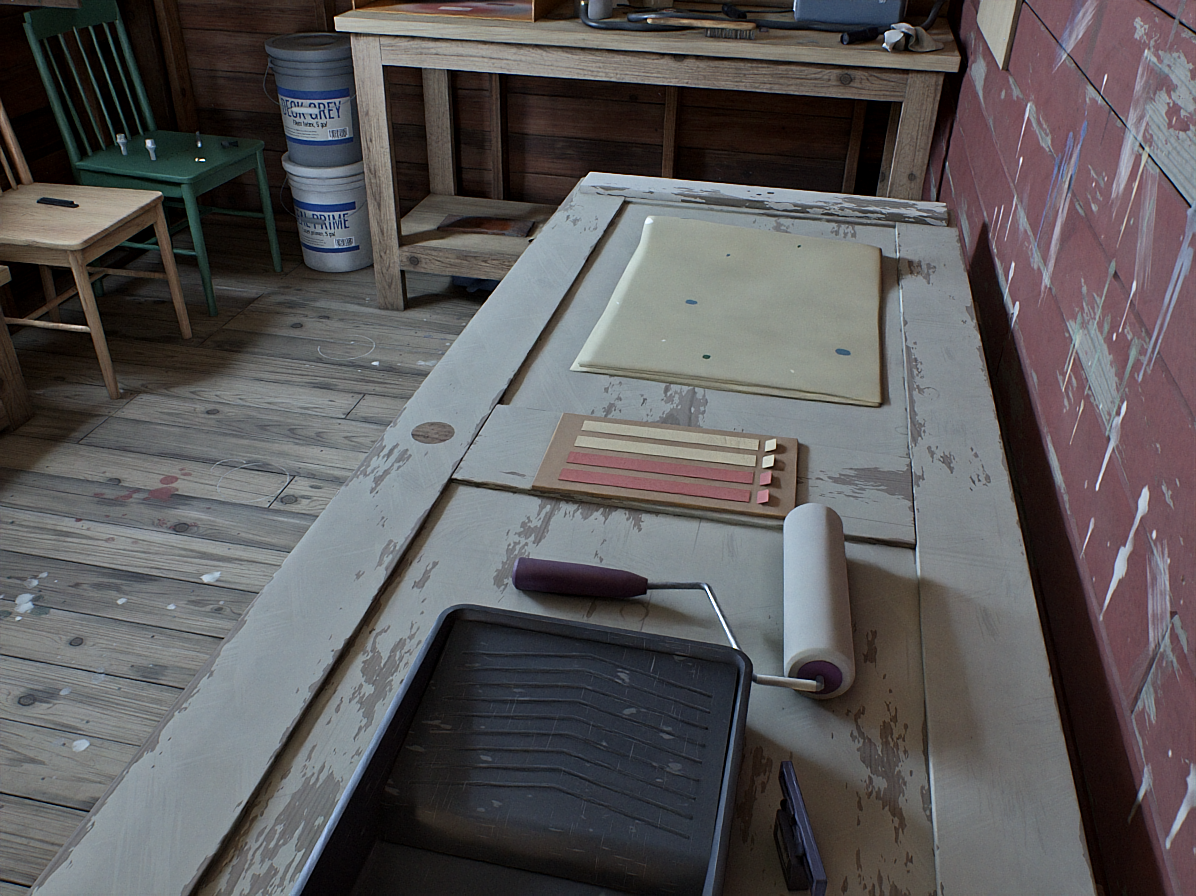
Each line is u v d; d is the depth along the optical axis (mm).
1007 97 1963
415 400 1356
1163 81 1051
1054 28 1619
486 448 1259
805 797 835
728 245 1791
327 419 2783
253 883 758
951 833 800
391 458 1236
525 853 769
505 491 1194
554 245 1838
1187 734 785
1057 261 1396
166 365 3025
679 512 1160
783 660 968
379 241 3260
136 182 3147
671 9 2938
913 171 2799
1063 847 791
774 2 3166
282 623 986
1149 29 1122
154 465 2576
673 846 759
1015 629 1001
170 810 803
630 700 858
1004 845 792
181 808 804
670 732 832
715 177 3591
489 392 1378
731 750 794
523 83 3564
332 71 3283
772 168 3533
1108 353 1113
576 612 1019
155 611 2119
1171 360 924
